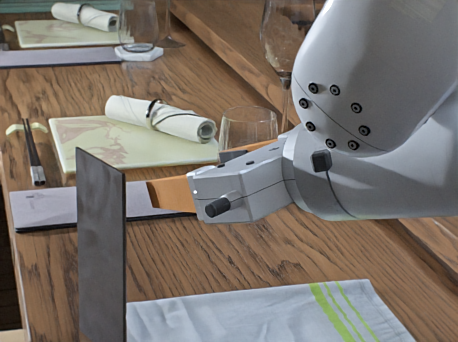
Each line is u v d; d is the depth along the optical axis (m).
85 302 0.816
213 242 1.010
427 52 0.439
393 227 1.054
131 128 1.327
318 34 0.474
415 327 0.851
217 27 1.801
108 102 1.345
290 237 1.024
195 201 0.655
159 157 1.218
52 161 1.234
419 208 0.564
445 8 0.426
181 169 1.213
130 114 1.316
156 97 1.516
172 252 0.986
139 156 1.220
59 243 1.003
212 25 1.816
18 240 1.009
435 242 0.966
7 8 2.143
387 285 0.925
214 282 0.924
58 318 0.857
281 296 0.886
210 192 0.626
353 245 1.008
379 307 0.879
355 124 0.485
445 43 0.434
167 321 0.844
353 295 0.896
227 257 0.976
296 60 0.500
